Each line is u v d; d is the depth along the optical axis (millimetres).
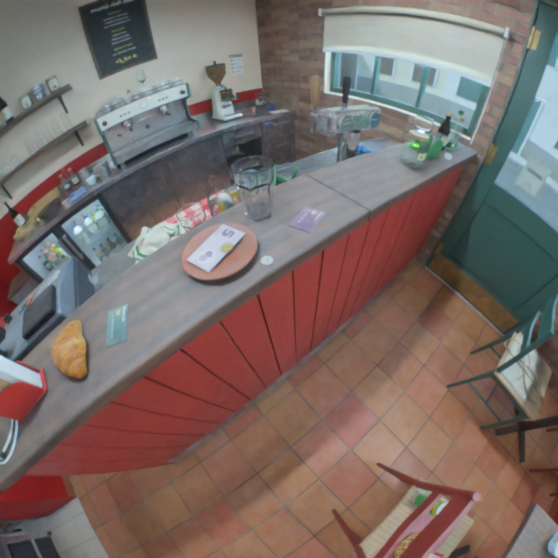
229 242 441
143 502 922
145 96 986
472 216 1212
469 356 1380
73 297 483
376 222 710
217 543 834
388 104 1181
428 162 715
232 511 949
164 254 457
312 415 1247
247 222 499
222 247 434
